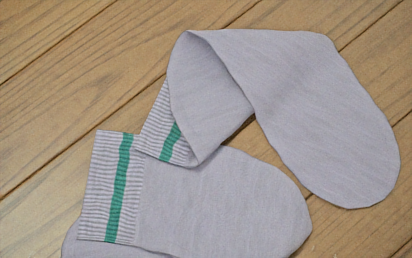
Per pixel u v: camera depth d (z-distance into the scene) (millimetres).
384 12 675
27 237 614
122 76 651
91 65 652
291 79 648
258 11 671
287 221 610
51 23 660
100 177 624
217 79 646
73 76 649
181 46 654
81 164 630
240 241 608
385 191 633
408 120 651
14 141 633
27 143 633
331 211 629
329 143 641
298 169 634
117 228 612
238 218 617
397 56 665
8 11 661
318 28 669
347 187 632
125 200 619
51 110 641
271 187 624
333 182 632
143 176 625
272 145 639
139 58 655
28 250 611
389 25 672
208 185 626
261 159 637
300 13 672
